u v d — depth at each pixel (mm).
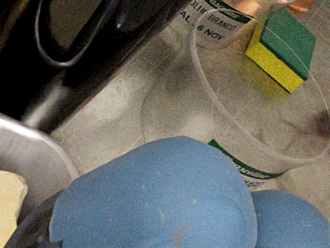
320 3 711
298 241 55
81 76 279
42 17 256
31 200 286
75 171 274
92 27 253
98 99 384
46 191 281
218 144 345
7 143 273
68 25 254
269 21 546
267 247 55
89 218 51
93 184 53
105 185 52
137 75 423
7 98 295
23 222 62
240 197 51
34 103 294
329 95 588
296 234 56
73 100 298
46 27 258
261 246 55
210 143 348
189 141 53
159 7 249
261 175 361
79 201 53
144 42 274
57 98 292
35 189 284
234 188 51
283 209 57
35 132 273
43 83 282
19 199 257
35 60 272
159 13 254
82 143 354
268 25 540
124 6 244
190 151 51
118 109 390
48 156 277
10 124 267
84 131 361
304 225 57
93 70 277
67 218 53
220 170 51
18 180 262
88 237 50
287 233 55
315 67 604
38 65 274
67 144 347
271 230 55
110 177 52
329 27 686
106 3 243
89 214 51
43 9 254
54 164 278
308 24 655
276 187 447
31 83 283
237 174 53
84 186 54
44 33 261
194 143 53
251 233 51
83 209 52
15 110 300
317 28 663
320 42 647
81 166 344
